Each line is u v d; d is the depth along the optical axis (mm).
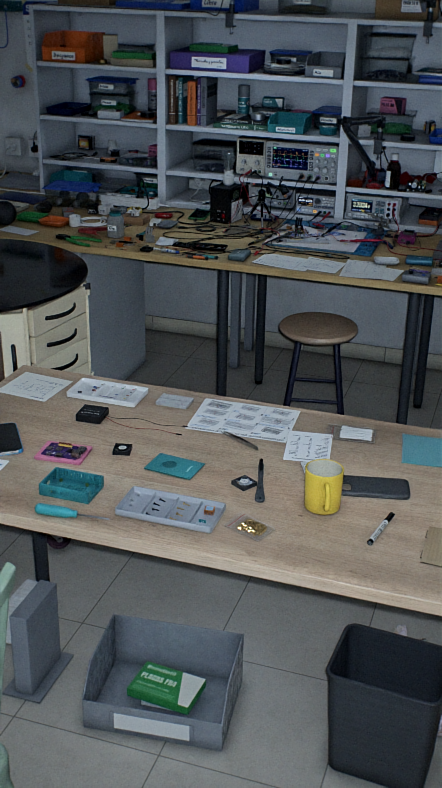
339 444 2300
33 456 2217
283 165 4107
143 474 2152
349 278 3457
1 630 1644
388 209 4039
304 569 1838
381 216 3942
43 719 2505
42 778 2330
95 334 4052
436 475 2175
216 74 4027
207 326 4914
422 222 4045
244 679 2654
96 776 2338
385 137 4009
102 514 1999
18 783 2315
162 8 4111
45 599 2564
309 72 3926
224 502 2052
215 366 4603
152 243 3795
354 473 2175
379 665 2416
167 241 3773
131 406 2457
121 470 2167
